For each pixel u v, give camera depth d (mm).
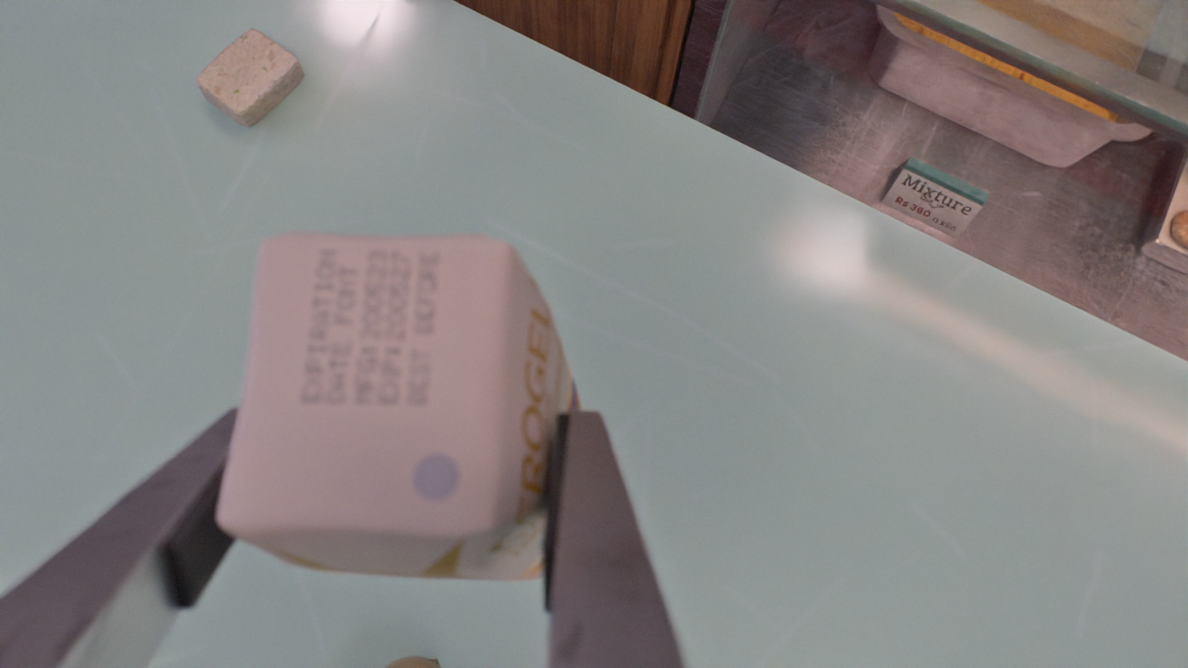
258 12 533
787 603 438
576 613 92
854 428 469
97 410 451
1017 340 490
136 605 100
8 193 487
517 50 534
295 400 111
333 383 111
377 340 112
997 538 454
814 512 453
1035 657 436
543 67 531
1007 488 463
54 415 449
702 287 490
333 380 111
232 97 496
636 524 107
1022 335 491
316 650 420
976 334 490
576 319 480
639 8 580
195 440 125
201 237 484
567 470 118
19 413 449
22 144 497
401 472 107
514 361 115
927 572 447
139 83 513
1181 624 445
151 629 103
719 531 448
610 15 608
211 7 532
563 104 524
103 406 452
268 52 507
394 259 115
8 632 90
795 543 448
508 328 114
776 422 468
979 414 475
